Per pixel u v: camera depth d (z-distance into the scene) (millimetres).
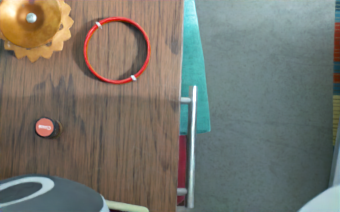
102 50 957
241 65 1692
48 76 954
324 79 1686
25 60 957
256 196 1657
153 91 950
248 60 1693
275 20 1703
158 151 941
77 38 959
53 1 887
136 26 948
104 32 959
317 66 1689
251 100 1682
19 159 942
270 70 1690
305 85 1685
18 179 589
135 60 955
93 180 937
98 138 944
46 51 915
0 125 947
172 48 956
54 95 951
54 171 939
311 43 1696
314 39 1697
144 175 937
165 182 936
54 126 874
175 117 945
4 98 951
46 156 942
